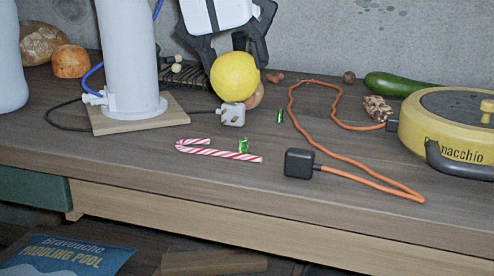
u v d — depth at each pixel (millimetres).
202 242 1393
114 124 802
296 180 660
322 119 882
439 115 714
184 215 758
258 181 654
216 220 742
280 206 635
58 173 734
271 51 1189
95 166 705
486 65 1054
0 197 857
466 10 1020
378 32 1092
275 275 1268
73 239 1457
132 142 762
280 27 1156
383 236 606
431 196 630
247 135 802
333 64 1156
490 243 566
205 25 608
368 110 914
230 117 827
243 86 611
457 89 838
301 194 625
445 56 1071
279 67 1201
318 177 670
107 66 806
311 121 871
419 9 1046
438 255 649
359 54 1126
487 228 565
